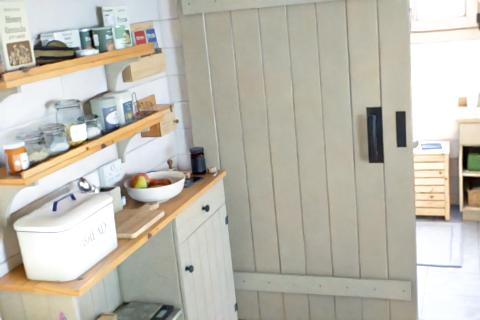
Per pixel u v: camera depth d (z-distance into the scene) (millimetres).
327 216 3166
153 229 2426
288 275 3311
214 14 3078
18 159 1983
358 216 3112
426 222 4623
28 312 2074
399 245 3081
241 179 3270
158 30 3225
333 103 3000
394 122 2928
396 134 2937
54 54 2192
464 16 4537
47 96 2368
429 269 3890
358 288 3197
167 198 2699
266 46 3033
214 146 3270
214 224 3049
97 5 2693
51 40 2282
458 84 4704
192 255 2803
